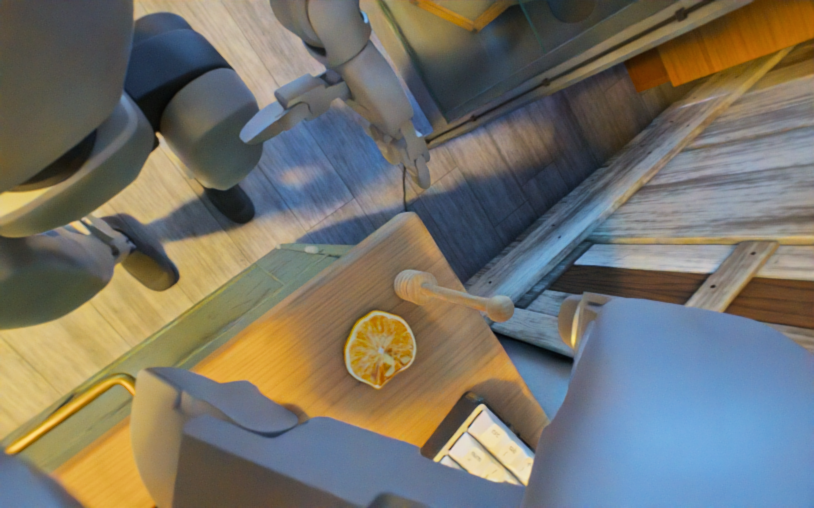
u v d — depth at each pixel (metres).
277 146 1.076
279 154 1.079
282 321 0.257
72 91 0.171
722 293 0.661
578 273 0.974
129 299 0.964
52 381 0.914
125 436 0.228
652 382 0.055
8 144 0.166
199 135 0.384
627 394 0.055
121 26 0.173
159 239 0.983
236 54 1.034
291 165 1.091
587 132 1.459
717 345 0.062
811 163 0.819
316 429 0.076
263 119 0.349
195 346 0.449
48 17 0.124
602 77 1.478
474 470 0.280
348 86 0.366
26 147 0.181
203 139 0.390
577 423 0.054
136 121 0.309
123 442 0.227
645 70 1.469
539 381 0.797
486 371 0.313
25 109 0.154
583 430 0.052
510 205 1.348
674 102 1.583
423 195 1.233
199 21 1.002
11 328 0.397
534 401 0.331
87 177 0.301
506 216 1.343
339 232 1.143
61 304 0.426
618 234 0.992
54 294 0.399
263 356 0.253
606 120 1.491
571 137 1.433
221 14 1.019
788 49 1.358
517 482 0.296
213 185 0.514
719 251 0.763
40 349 0.905
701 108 1.306
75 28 0.140
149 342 0.841
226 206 1.007
